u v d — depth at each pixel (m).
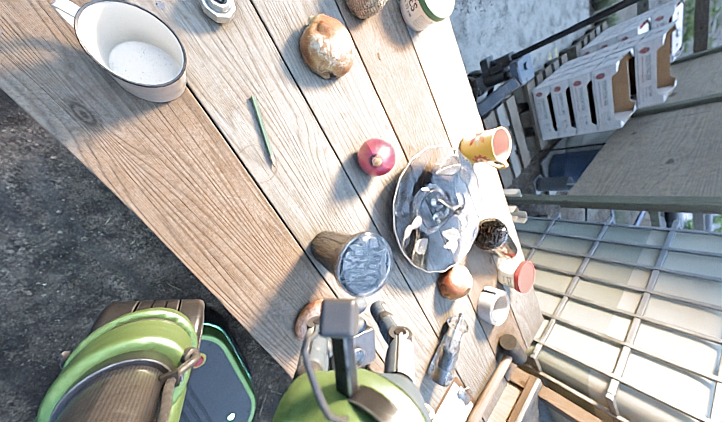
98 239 0.915
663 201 1.368
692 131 1.789
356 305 0.127
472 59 1.946
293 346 0.495
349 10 0.516
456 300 0.758
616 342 0.972
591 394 0.948
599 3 2.977
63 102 0.321
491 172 0.814
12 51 0.302
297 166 0.478
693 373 0.841
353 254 0.371
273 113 0.449
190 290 1.067
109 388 0.166
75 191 0.881
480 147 0.666
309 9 0.473
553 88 2.054
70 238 0.882
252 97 0.423
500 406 0.993
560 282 1.284
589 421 0.866
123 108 0.347
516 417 0.924
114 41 0.331
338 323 0.121
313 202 0.500
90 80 0.332
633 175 1.671
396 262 0.625
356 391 0.137
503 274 0.849
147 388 0.173
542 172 2.646
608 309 1.076
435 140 0.670
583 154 2.464
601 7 2.971
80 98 0.328
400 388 0.148
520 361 0.879
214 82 0.400
